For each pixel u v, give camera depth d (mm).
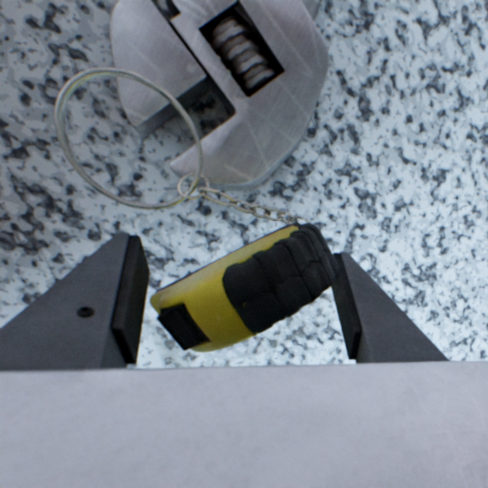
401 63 155
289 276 87
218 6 120
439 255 186
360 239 171
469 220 186
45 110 123
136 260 90
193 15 119
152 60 119
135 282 88
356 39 147
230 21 123
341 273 108
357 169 161
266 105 132
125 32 115
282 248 86
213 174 132
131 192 137
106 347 74
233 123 130
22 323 72
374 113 157
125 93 119
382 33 150
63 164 129
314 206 160
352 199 164
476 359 212
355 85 152
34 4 116
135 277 89
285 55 130
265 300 85
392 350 94
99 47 123
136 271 90
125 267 88
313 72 134
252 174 136
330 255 99
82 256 138
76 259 138
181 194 104
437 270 188
